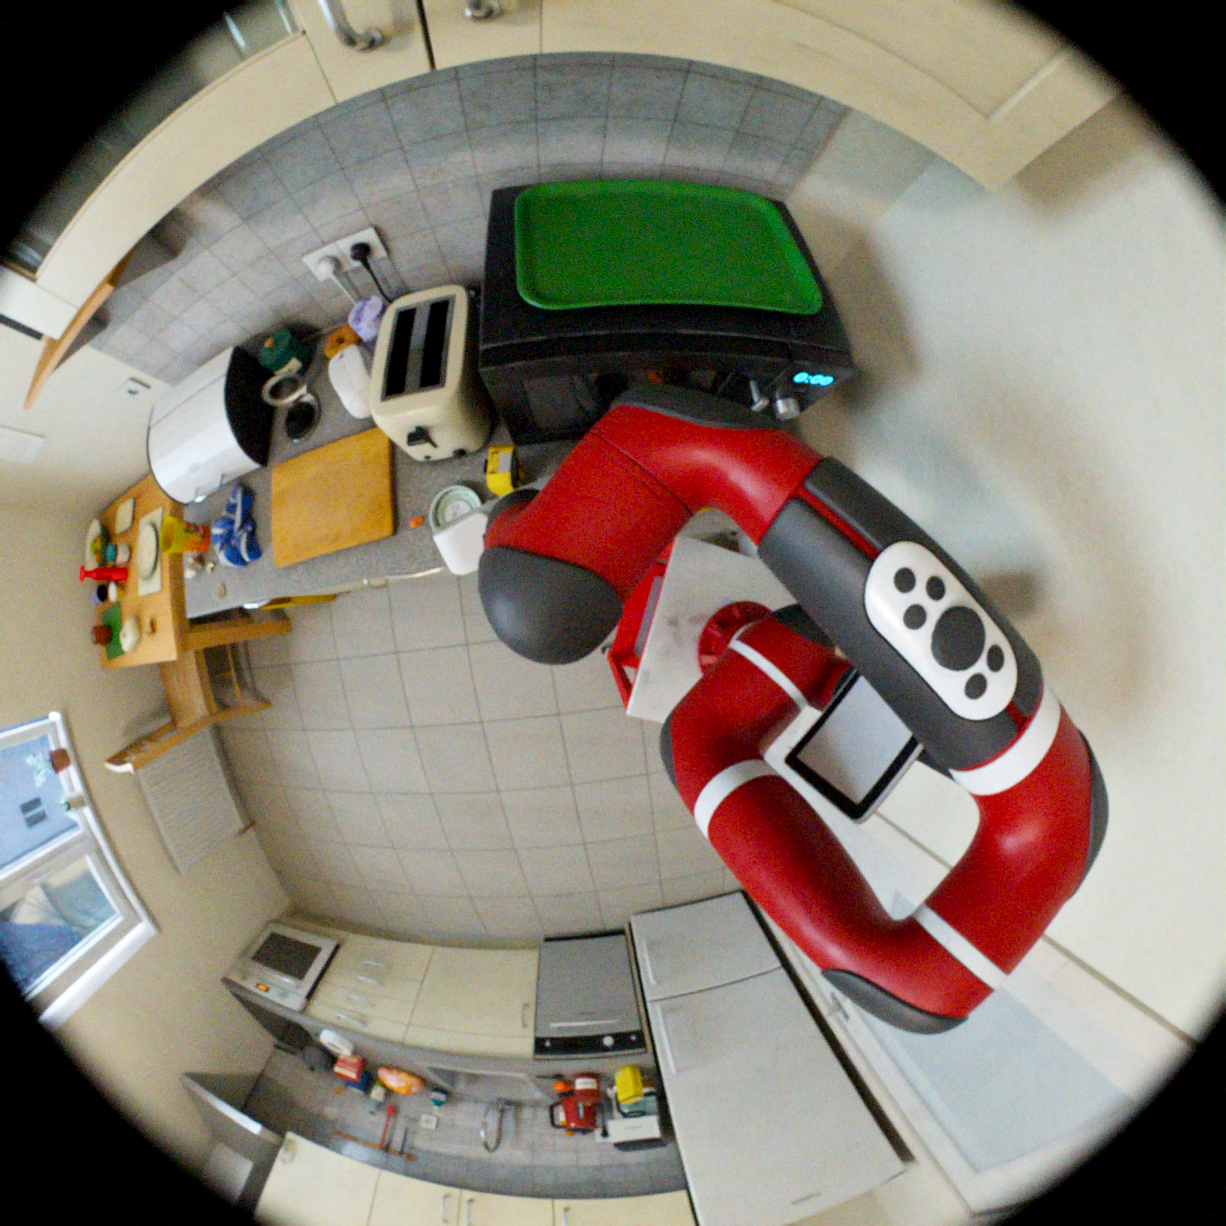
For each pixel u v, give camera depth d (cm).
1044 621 36.2
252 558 58.0
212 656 135.4
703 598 82.6
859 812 28.9
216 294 28.3
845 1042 63.0
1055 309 19.4
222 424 43.7
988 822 15.8
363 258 40.4
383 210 33.1
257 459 54.7
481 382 54.5
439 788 155.4
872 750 33.2
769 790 34.2
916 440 58.2
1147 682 17.2
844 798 31.7
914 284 42.9
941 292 38.2
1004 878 12.5
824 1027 80.2
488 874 159.9
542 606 21.4
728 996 104.0
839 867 24.0
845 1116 32.4
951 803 54.7
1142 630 18.5
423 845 155.4
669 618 82.0
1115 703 22.4
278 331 46.7
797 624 47.1
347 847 150.2
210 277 23.7
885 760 30.8
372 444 60.2
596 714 161.8
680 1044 82.7
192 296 24.1
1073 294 15.2
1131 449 16.4
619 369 42.3
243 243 22.5
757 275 39.4
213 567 57.4
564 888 164.6
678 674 82.8
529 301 34.9
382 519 61.4
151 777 73.8
